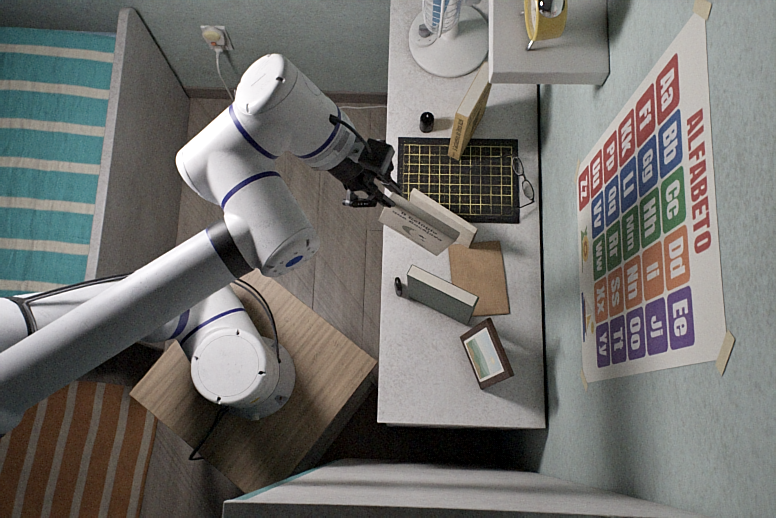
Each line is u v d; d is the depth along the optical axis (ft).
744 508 2.332
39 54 6.860
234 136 3.244
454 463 6.855
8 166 6.581
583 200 4.332
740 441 2.358
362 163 3.425
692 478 2.717
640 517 2.360
